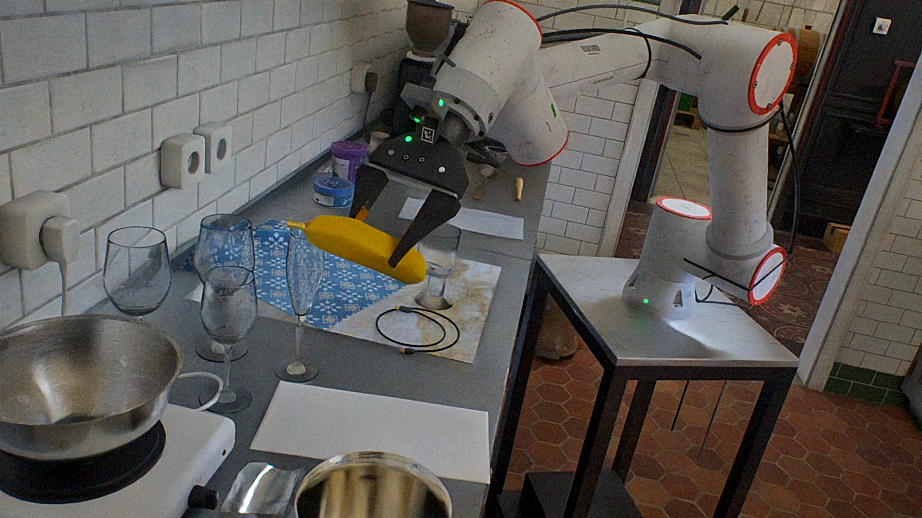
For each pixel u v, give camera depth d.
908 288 2.926
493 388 1.101
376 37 2.299
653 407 2.801
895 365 3.054
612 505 1.764
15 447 0.651
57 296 0.995
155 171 1.172
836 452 2.724
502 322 1.303
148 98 1.108
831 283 3.101
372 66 2.321
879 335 3.017
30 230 0.856
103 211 1.056
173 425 0.815
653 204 5.347
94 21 0.947
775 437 2.749
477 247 1.611
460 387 1.088
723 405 2.903
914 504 2.507
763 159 1.144
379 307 1.274
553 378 2.875
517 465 2.347
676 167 6.553
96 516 0.680
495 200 1.937
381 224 1.642
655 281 1.430
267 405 0.972
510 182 2.114
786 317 3.822
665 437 2.629
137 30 1.044
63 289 0.920
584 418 2.656
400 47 2.639
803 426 2.855
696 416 2.793
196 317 1.147
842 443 2.789
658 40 1.047
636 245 4.465
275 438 0.908
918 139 2.707
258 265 1.343
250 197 1.578
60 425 0.634
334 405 0.992
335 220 0.677
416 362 1.132
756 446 1.436
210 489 0.757
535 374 2.880
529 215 1.870
